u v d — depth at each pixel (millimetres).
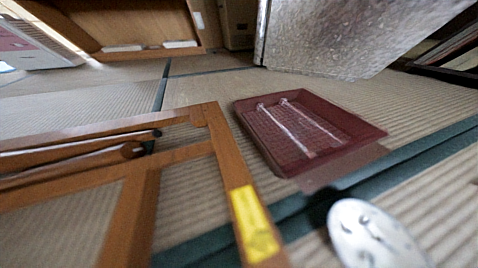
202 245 146
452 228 155
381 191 189
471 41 429
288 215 169
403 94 422
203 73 610
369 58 396
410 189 191
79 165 187
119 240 127
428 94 420
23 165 202
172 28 891
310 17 369
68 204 181
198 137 280
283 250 119
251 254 117
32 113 362
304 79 535
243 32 867
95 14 718
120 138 237
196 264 136
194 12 845
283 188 194
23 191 163
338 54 423
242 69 650
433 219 162
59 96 442
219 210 173
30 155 200
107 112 361
